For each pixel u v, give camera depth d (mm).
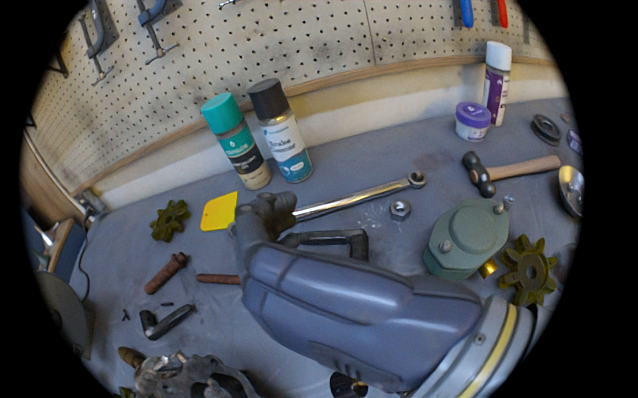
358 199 359
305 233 340
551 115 345
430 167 379
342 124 503
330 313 68
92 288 393
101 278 412
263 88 320
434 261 213
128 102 378
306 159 432
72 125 374
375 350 57
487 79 344
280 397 192
